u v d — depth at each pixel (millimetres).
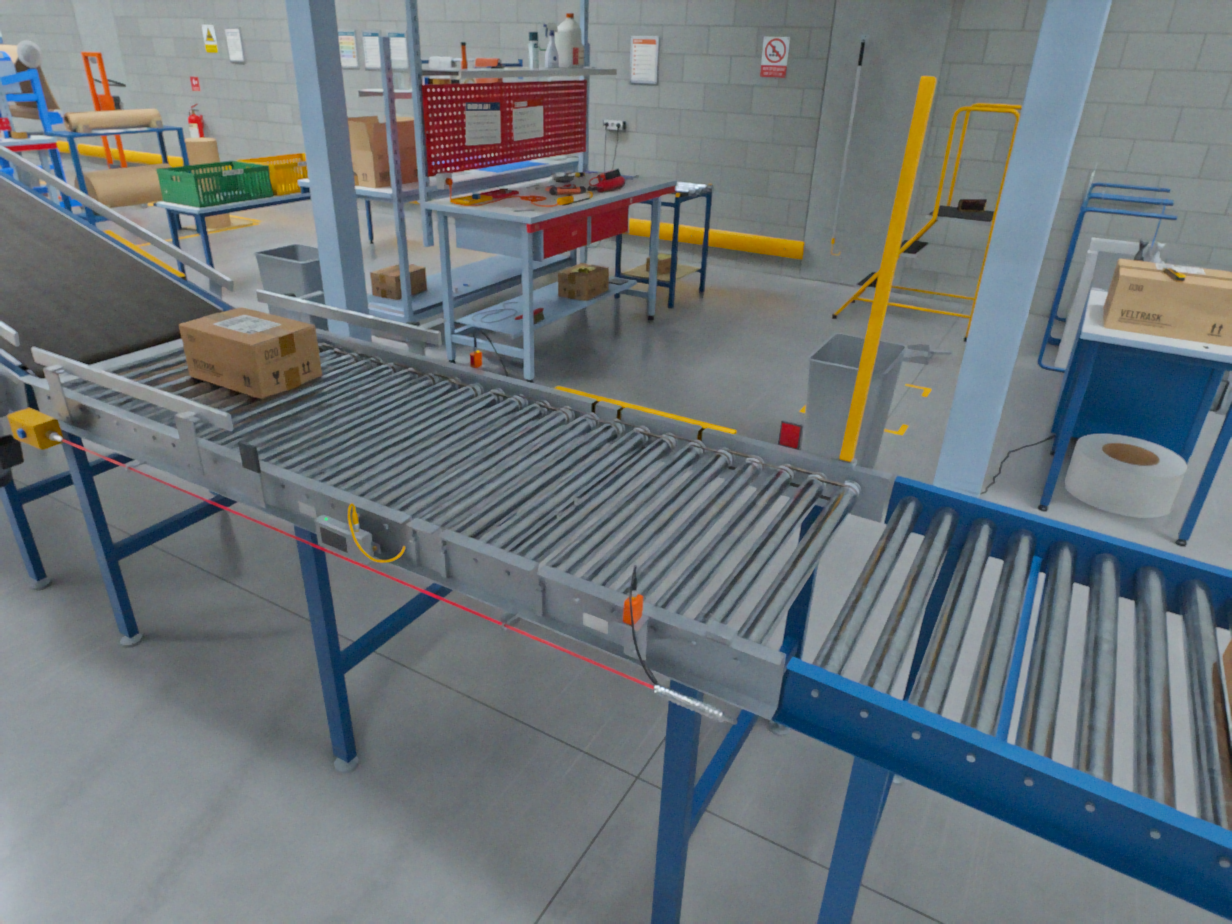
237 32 8678
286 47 8428
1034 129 2483
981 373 2830
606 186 4607
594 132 7040
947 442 2982
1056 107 2434
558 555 1507
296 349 2164
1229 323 2817
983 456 2935
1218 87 4876
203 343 2150
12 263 2613
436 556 1581
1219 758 1132
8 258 2631
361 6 7765
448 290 4436
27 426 2052
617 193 4602
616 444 1930
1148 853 1064
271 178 5910
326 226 4178
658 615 1320
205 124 9492
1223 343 2848
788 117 6184
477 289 5343
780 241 6522
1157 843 1052
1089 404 3713
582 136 5266
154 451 1981
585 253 5565
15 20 10568
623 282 5353
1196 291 2827
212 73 9117
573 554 1514
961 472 2997
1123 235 5396
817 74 5967
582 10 4974
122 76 9916
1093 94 5192
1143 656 1327
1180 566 1535
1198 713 1221
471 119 4323
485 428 2053
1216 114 4928
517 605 1508
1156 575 1528
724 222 6755
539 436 2002
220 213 5607
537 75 4353
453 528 1580
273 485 1774
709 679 1340
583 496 1713
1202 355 2803
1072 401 3096
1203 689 1260
